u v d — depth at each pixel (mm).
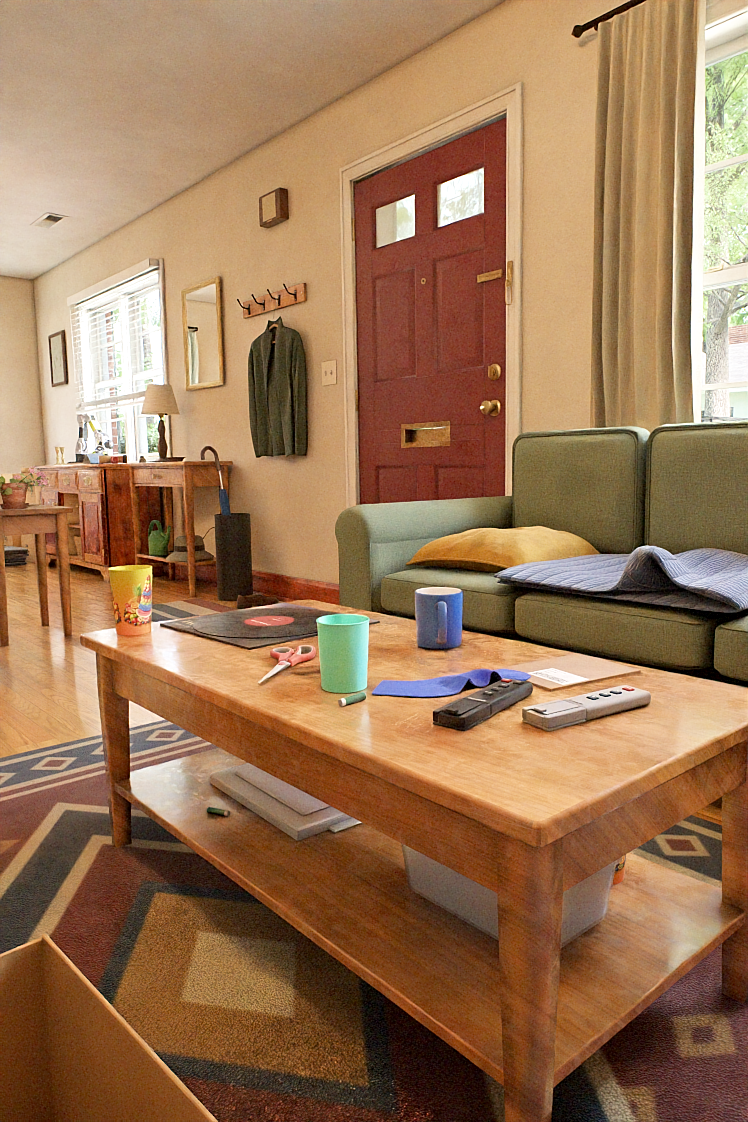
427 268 3324
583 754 845
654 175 2474
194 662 1272
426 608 1324
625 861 1136
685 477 2128
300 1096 924
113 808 1531
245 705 1049
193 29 3049
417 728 937
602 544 2352
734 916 1040
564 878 773
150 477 4795
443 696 1064
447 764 823
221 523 4333
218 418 4751
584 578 1821
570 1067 798
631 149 2520
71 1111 721
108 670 1489
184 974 1150
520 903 736
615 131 2543
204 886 1391
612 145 2545
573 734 907
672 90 2404
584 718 947
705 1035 1011
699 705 1006
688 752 849
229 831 1307
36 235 5689
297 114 3802
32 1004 735
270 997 1097
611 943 987
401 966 948
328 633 1077
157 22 2997
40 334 6994
